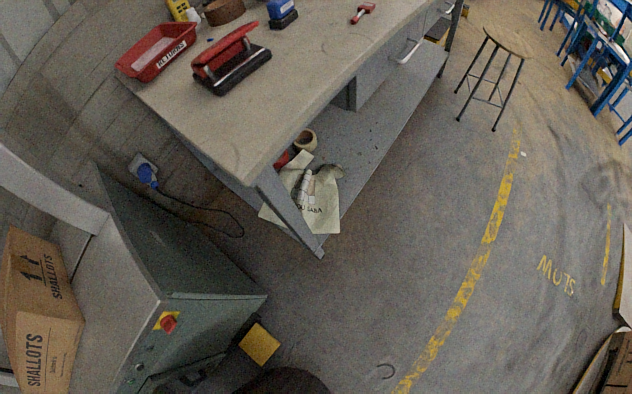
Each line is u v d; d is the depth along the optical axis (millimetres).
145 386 385
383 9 392
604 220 876
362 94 467
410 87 1142
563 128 1227
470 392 715
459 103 1383
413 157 1251
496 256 978
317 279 1053
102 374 233
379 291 1000
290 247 1127
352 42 340
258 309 1018
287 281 1062
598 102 1124
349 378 847
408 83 1155
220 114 302
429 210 1123
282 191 402
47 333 169
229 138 281
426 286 980
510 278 918
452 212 1104
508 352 759
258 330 842
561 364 606
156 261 432
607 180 980
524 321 806
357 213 1160
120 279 320
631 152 997
